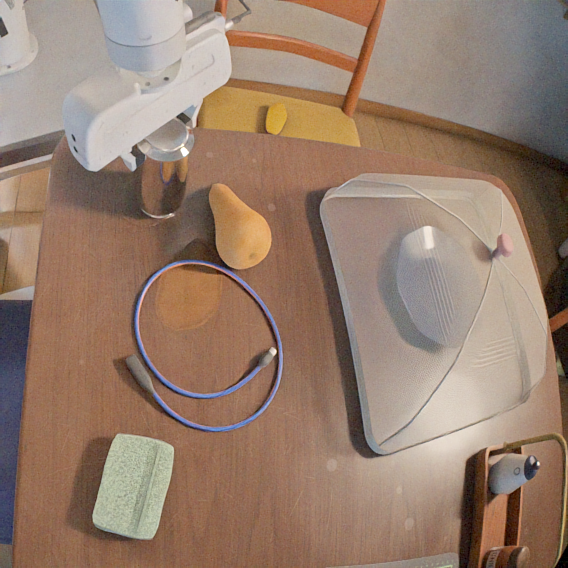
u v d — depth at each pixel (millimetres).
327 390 519
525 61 1219
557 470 430
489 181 660
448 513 438
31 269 1426
